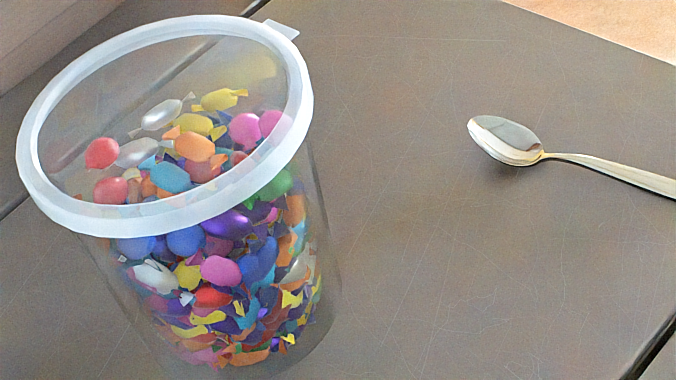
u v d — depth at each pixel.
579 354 0.609
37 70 0.825
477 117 0.708
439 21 0.804
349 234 0.683
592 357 0.607
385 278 0.658
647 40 2.800
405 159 0.718
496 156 0.699
